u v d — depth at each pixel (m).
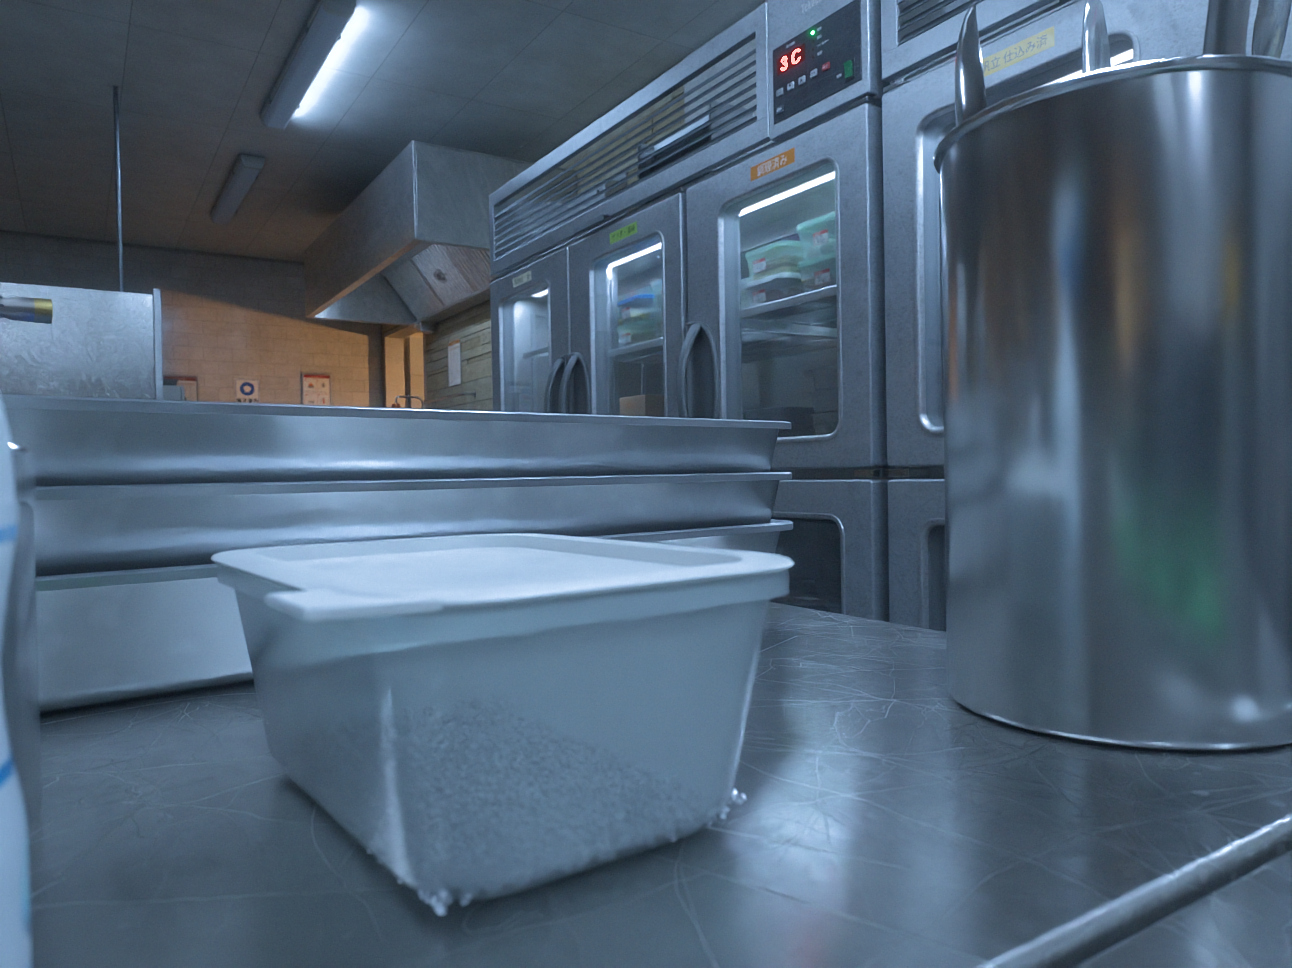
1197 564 0.269
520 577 0.231
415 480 0.413
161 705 0.353
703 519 0.545
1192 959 0.159
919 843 0.210
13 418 0.322
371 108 4.170
